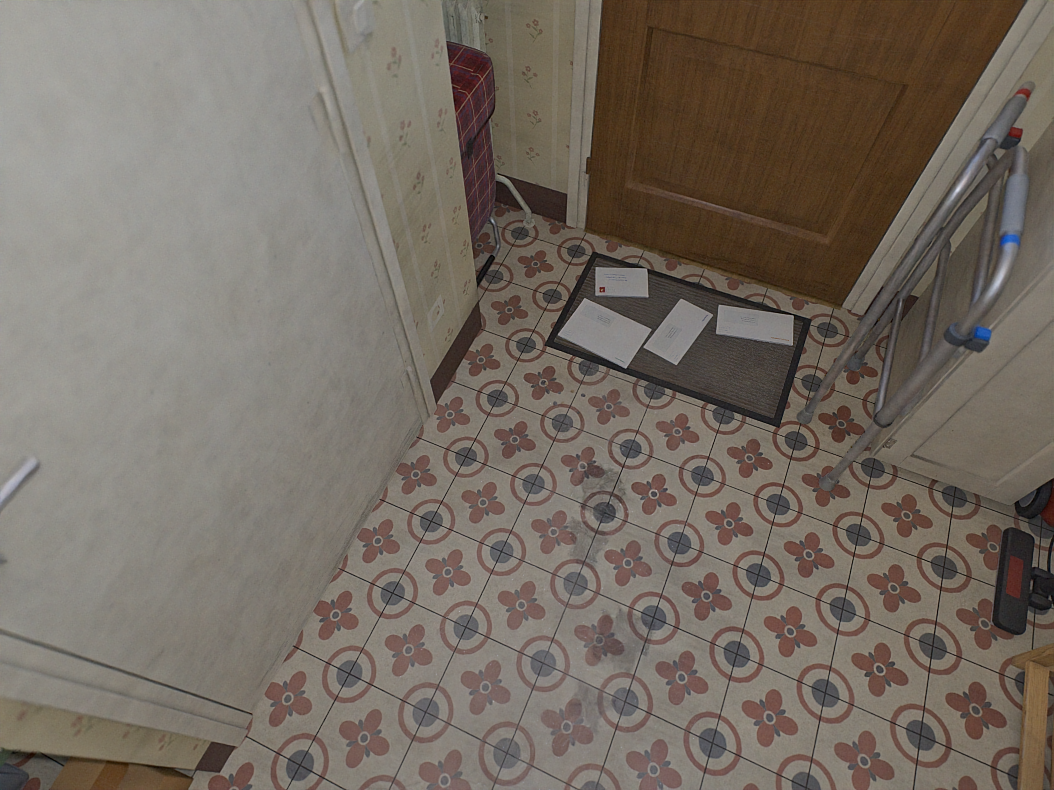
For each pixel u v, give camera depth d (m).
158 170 0.829
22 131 0.673
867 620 1.662
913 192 1.734
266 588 1.430
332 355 1.349
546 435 1.927
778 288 2.167
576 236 2.299
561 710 1.574
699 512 1.805
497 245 2.257
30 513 0.831
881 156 1.694
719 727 1.552
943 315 1.695
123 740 1.160
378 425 1.664
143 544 1.034
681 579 1.718
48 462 0.829
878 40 1.493
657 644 1.642
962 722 1.550
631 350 2.051
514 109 2.035
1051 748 1.524
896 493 1.821
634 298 2.156
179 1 0.780
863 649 1.629
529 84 1.943
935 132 1.598
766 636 1.647
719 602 1.688
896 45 1.487
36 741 0.976
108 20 0.713
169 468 1.027
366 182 1.233
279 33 0.934
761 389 1.981
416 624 1.676
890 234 1.855
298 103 1.014
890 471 1.853
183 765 1.371
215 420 1.087
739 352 2.046
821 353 2.046
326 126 1.091
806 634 1.648
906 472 1.851
